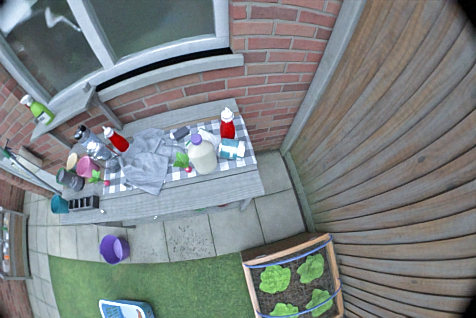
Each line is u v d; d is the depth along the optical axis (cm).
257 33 53.0
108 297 98.6
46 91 50.1
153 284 111.7
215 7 44.8
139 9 105.3
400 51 26.2
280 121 119.9
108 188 64.4
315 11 42.6
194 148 49.0
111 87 56.3
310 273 78.2
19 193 125.0
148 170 67.8
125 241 124.3
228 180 66.2
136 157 68.5
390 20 22.9
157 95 72.0
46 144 65.0
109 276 109.8
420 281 21.7
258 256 86.9
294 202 144.1
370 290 50.8
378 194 54.2
